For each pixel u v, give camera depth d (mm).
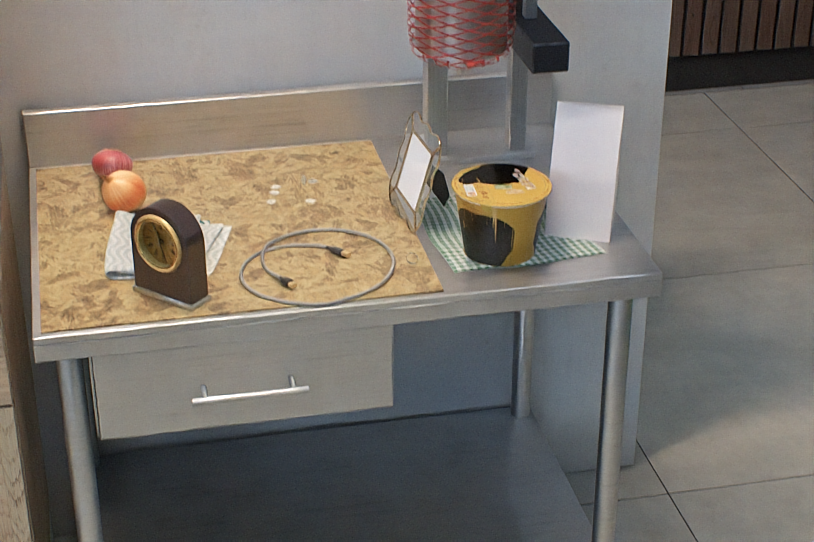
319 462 3000
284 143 2803
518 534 2806
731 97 5086
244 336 2298
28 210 2789
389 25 2762
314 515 2857
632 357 3202
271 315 2290
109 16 2655
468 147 2768
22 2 2614
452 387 3148
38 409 2981
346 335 2341
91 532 2443
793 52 5154
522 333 3037
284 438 3070
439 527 2825
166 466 2990
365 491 2919
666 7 2853
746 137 4809
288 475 2964
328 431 3090
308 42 2747
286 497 2904
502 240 2378
